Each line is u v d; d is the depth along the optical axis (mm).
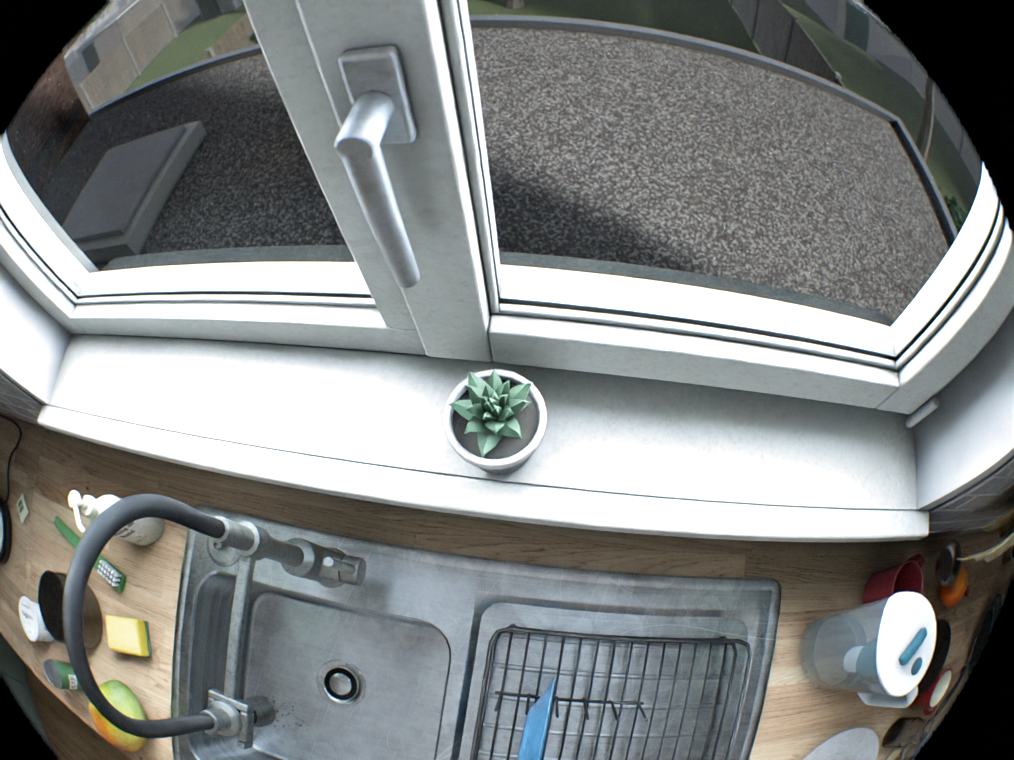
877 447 535
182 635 725
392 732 820
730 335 474
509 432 481
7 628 718
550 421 584
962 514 493
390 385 614
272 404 618
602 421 579
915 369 414
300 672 868
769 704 622
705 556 718
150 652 711
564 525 561
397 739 815
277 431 606
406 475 576
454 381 609
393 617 788
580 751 638
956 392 427
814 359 466
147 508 344
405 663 866
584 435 576
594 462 565
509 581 730
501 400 478
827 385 481
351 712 837
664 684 662
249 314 597
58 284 591
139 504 335
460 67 257
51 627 633
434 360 620
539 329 499
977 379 374
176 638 722
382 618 896
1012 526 372
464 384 518
